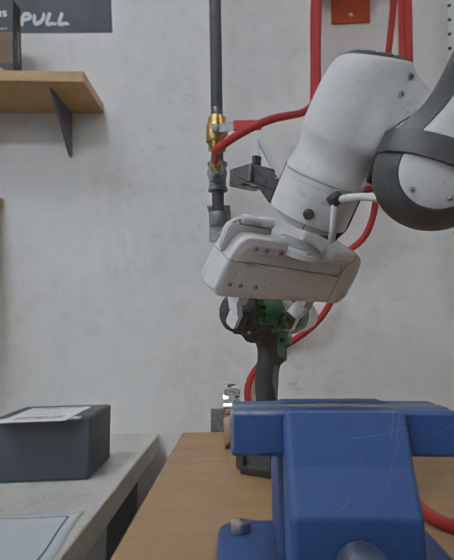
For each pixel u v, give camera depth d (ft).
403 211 1.615
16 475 2.282
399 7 3.249
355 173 1.893
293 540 1.071
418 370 3.282
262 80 3.468
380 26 3.488
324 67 3.469
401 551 1.063
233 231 1.902
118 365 3.310
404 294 3.326
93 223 3.396
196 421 3.272
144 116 3.457
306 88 3.459
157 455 3.257
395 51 3.471
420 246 3.352
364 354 3.295
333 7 3.494
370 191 3.181
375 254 3.352
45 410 2.484
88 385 3.302
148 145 3.439
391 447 1.132
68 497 2.057
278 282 2.073
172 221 3.391
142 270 3.364
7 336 3.337
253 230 1.946
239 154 3.425
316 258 2.052
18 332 3.339
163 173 3.421
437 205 1.556
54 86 3.093
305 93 3.456
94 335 3.330
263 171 2.257
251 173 2.254
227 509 1.869
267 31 3.497
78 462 2.282
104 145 3.443
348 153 1.846
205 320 3.328
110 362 3.313
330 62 3.472
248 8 3.513
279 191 1.989
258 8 3.512
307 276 2.139
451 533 1.670
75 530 1.723
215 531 1.675
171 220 3.391
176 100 3.464
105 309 3.344
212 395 3.285
